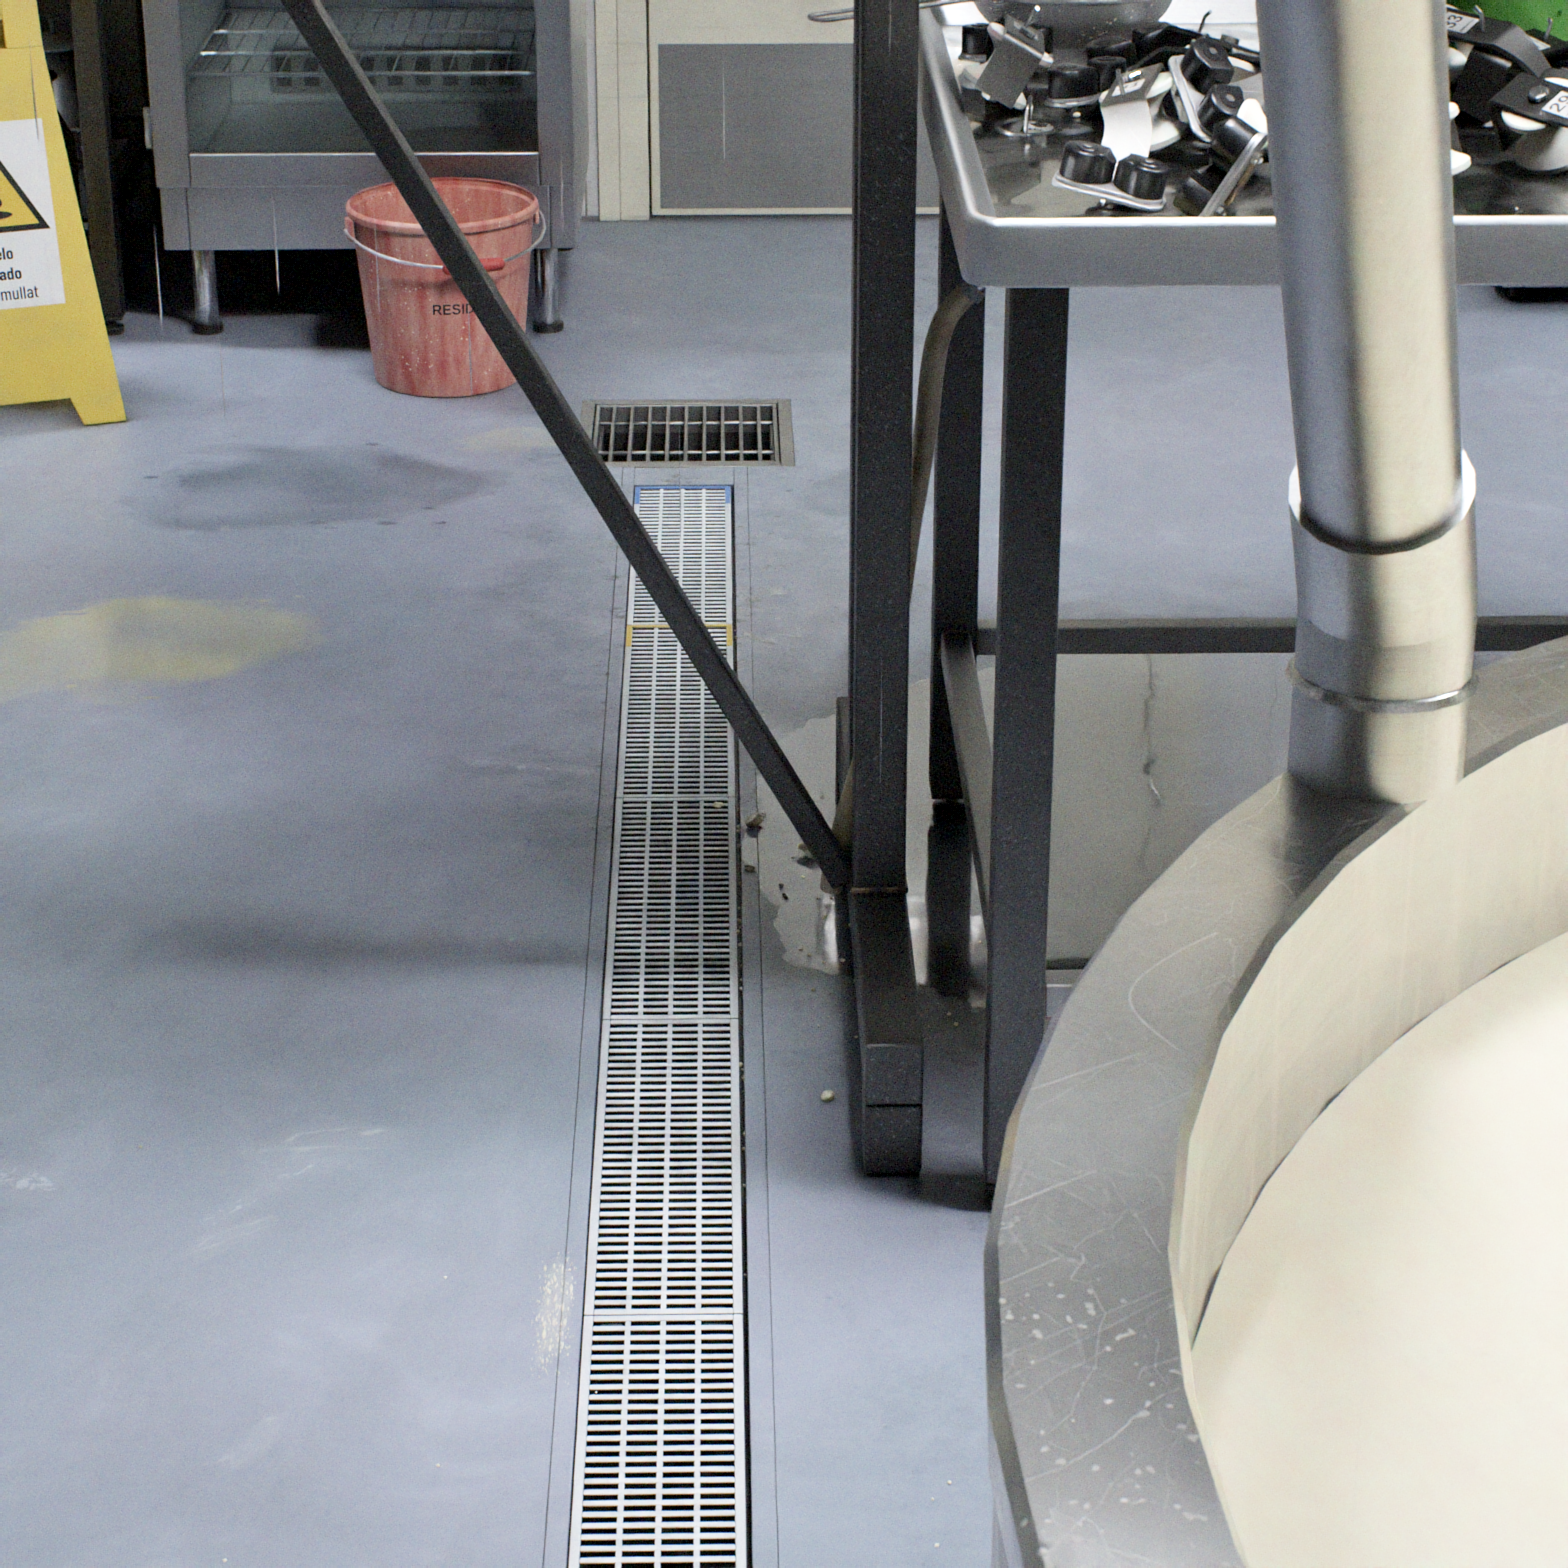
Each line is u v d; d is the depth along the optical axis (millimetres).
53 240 4823
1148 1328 1155
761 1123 3071
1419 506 1455
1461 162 2755
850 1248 2880
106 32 5753
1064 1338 1150
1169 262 2554
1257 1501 1271
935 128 2879
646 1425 2652
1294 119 1301
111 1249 2878
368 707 3940
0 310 4810
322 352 5197
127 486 4638
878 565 3073
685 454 4764
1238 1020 1378
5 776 3763
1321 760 1548
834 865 3248
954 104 2963
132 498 4594
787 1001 3283
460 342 4955
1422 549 1467
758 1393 2686
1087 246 2547
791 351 5203
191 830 3636
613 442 4825
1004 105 3048
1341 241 1337
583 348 5216
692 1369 2725
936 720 3610
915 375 5093
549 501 4584
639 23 5757
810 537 4457
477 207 5111
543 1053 3189
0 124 4779
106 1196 2956
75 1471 2592
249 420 4898
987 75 2982
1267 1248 1431
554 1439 2630
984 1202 2947
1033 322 2609
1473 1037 1599
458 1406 2670
